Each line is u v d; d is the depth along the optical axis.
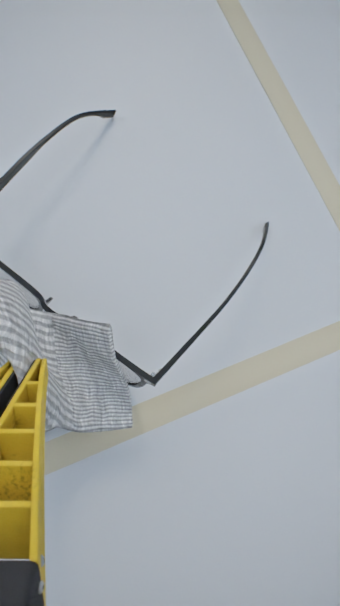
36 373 0.183
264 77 0.364
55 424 0.220
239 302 0.313
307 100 0.363
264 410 0.296
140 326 0.302
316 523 0.281
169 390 0.293
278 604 0.267
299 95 0.364
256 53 0.370
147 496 0.275
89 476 0.275
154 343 0.300
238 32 0.374
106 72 0.351
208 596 0.265
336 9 0.391
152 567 0.266
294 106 0.360
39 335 0.251
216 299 0.312
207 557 0.270
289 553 0.275
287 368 0.304
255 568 0.271
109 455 0.279
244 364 0.302
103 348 0.239
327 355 0.310
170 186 0.331
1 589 0.090
